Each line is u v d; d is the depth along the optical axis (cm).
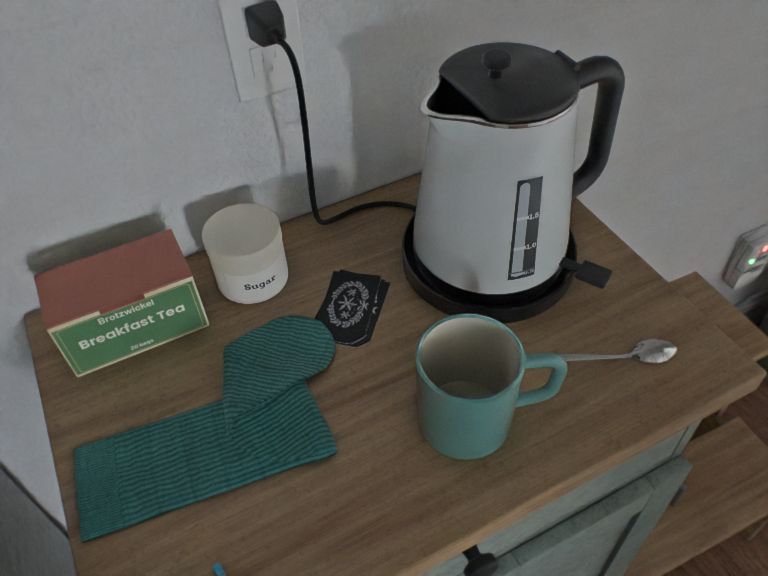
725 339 65.1
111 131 61.7
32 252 66.0
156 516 55.1
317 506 55.3
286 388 61.0
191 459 57.9
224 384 61.6
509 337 54.6
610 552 89.3
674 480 76.1
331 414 60.9
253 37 59.9
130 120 61.8
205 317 67.1
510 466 57.1
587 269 66.2
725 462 126.8
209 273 73.0
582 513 72.8
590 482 68.0
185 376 64.1
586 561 86.0
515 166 56.0
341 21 65.2
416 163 82.5
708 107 103.7
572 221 76.7
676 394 61.3
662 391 61.5
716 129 108.8
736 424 132.0
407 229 73.4
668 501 81.9
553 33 78.9
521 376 51.7
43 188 62.2
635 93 93.2
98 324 61.3
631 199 110.8
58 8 53.0
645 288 69.7
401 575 51.8
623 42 85.4
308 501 55.6
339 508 55.1
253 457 57.9
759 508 120.8
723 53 96.5
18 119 57.1
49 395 63.2
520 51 58.9
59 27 53.9
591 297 69.1
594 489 70.4
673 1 84.7
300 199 77.6
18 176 60.4
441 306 67.7
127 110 61.1
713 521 119.5
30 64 54.7
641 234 120.0
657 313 67.5
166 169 66.9
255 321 68.3
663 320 66.9
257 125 68.4
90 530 54.1
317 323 67.2
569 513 72.0
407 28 69.2
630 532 83.4
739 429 131.3
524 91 54.7
